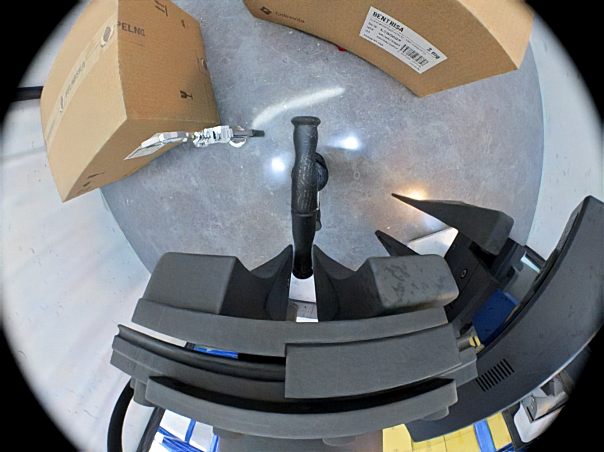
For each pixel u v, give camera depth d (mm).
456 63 97
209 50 202
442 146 255
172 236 399
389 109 241
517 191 259
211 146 292
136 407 224
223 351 2240
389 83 219
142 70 96
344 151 284
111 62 64
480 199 289
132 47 74
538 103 135
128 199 357
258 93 246
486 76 81
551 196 204
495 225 53
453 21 53
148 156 250
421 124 244
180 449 862
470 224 75
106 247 350
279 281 78
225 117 266
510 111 180
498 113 193
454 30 61
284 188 323
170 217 372
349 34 151
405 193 307
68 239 229
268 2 122
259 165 306
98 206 351
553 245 211
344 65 214
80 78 60
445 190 294
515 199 270
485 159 247
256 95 247
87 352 187
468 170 266
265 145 288
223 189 331
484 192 280
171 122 161
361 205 327
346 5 97
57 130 85
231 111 261
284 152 292
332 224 350
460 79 114
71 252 234
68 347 137
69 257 226
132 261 441
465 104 207
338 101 245
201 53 191
